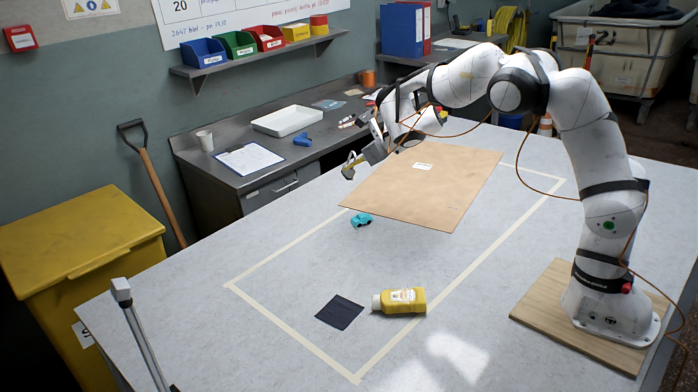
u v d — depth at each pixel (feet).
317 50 8.857
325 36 8.134
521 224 5.036
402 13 9.189
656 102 15.415
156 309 4.316
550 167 6.112
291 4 8.165
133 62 6.607
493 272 4.390
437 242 4.875
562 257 4.498
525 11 14.285
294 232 5.257
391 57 9.761
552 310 3.842
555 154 6.429
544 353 3.531
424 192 5.782
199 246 5.165
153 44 6.729
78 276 4.793
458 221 5.163
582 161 3.155
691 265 4.247
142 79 6.768
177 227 7.204
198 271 4.770
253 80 8.115
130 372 3.690
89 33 6.103
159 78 6.940
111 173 6.858
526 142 6.845
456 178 6.031
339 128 7.698
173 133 7.360
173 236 7.918
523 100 3.076
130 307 2.935
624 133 13.520
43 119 6.025
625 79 13.441
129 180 7.082
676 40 12.739
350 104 8.791
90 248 5.130
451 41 10.590
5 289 6.305
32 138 6.001
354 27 9.431
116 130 6.723
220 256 4.968
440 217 5.262
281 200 5.922
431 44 10.497
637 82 13.265
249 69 7.991
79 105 6.278
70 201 6.161
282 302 4.264
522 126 14.546
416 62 9.335
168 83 7.060
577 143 3.125
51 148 6.193
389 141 4.523
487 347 3.625
